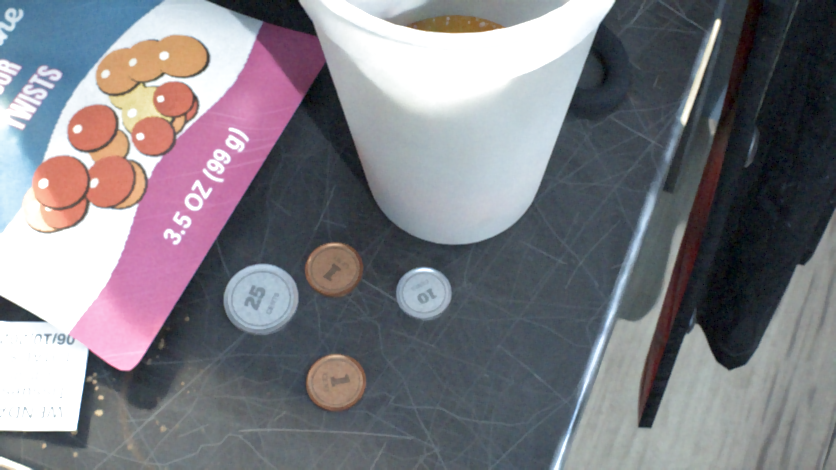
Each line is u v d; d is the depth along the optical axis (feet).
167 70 1.749
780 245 2.659
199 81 1.749
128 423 1.639
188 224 1.697
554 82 1.407
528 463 1.613
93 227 1.679
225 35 1.787
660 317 2.778
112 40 1.767
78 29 1.780
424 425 1.632
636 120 1.787
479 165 1.511
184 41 1.770
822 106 2.424
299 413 1.640
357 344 1.673
